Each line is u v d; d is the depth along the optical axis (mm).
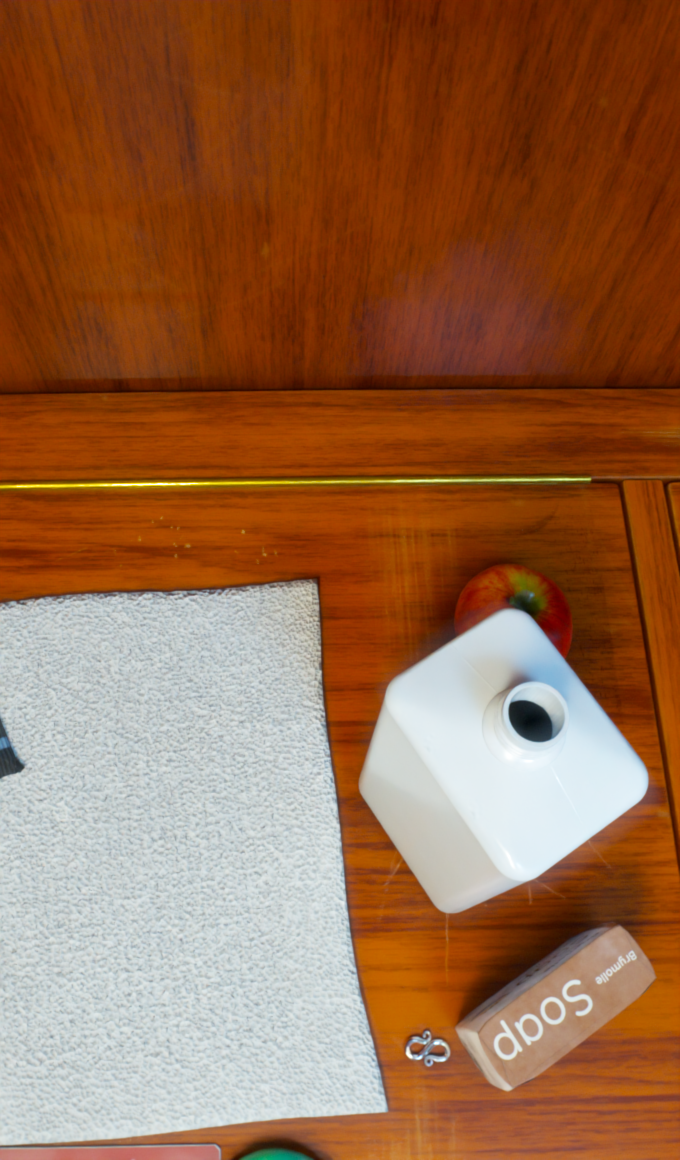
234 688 555
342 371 628
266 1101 472
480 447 623
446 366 625
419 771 382
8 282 539
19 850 517
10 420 624
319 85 425
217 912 508
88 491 605
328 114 440
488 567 591
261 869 517
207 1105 472
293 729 545
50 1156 464
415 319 580
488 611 518
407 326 586
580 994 442
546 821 352
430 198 490
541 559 594
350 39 404
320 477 609
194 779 534
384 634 573
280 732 544
